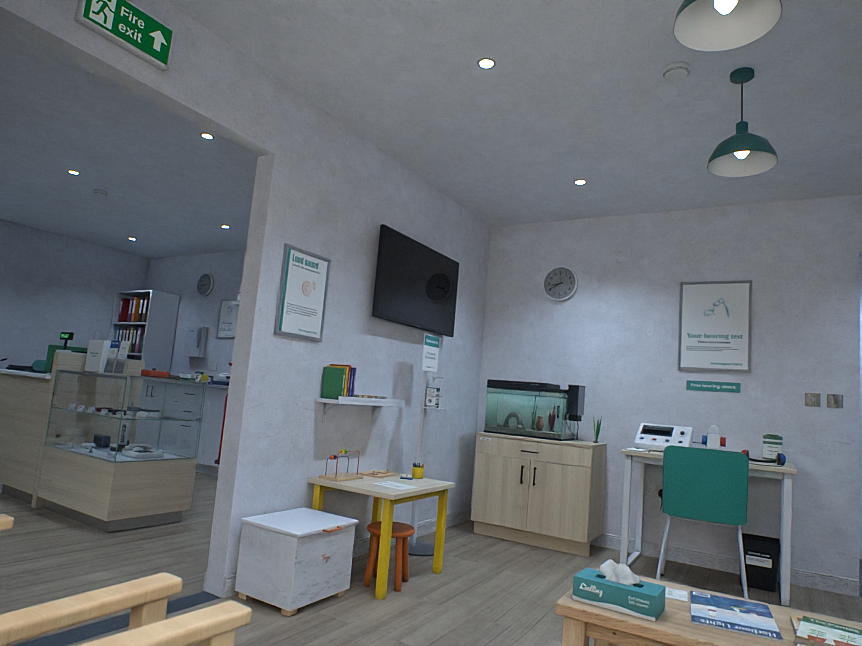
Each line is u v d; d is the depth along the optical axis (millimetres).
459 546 3731
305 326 2939
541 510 3861
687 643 1354
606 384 4193
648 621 1438
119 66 2086
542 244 4621
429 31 2317
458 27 2277
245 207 4917
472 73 2597
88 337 6816
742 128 2356
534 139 3201
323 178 3059
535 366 4499
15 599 2268
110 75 2131
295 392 2895
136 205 5112
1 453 4077
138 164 4084
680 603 1595
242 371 2648
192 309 6851
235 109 2549
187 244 6496
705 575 3486
